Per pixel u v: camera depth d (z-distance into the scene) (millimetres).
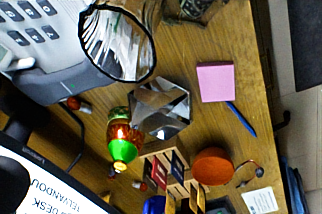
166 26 438
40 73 430
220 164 715
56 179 515
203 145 675
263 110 600
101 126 595
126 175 745
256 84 543
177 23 420
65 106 540
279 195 914
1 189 107
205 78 508
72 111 556
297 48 1391
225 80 516
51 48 418
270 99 1646
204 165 708
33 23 393
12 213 113
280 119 1790
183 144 665
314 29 1319
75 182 559
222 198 888
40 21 390
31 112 534
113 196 803
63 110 553
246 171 783
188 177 736
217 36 458
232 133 649
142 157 637
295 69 1492
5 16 389
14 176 111
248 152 713
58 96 443
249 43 473
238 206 950
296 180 1354
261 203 945
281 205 973
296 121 1819
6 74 436
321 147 2070
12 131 506
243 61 500
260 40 1344
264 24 1284
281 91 1606
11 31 401
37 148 633
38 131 592
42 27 393
